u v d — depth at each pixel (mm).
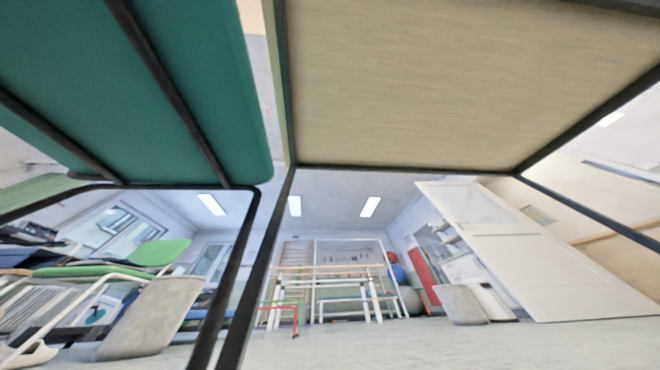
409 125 581
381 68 442
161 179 352
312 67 433
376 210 4868
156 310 899
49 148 280
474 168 778
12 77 201
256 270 300
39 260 1120
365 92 488
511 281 1414
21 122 244
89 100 225
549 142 673
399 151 673
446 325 1455
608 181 2335
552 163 2902
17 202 1817
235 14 173
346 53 413
